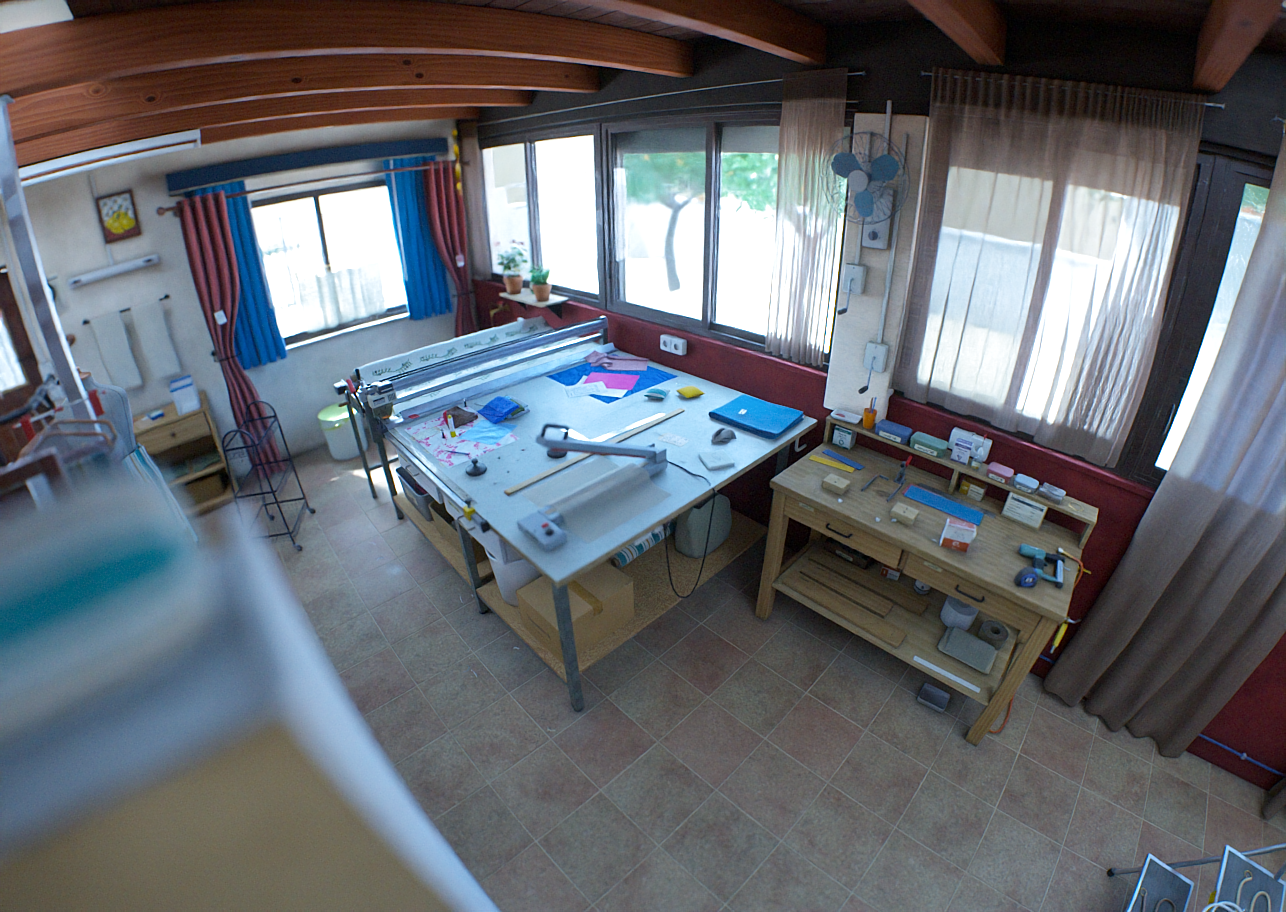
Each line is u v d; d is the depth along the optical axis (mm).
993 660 1884
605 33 1899
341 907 343
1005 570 1606
